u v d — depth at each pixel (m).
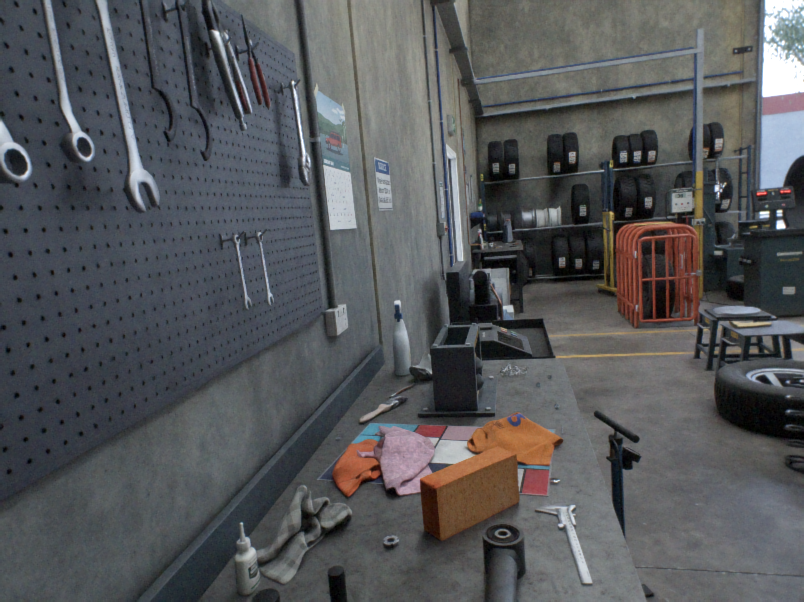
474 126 10.505
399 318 2.032
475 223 7.972
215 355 1.015
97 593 0.744
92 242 0.737
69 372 0.688
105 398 0.744
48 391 0.657
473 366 1.581
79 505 0.720
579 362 5.210
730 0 9.836
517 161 10.119
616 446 1.956
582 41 10.351
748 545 2.383
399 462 1.278
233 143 1.129
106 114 0.778
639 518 2.632
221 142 1.082
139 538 0.826
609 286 8.728
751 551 2.344
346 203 1.944
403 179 3.053
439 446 1.407
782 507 2.641
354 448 1.407
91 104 0.752
